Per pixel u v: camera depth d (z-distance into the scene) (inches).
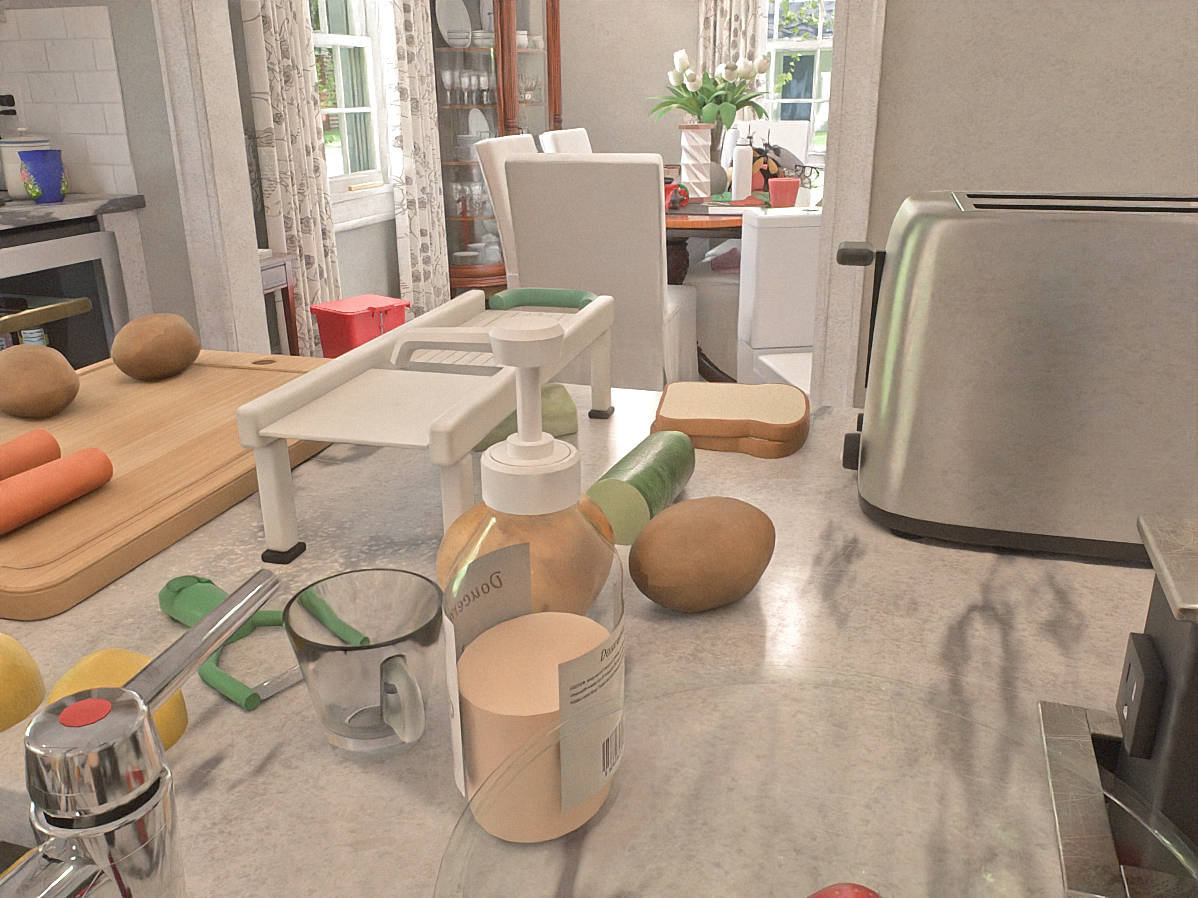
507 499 13.08
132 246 103.49
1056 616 20.18
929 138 78.06
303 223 162.36
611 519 23.37
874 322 24.86
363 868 13.86
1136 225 20.10
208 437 28.63
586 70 244.62
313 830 14.58
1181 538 14.08
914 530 23.26
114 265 99.30
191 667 10.92
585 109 247.79
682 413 29.61
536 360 12.65
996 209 21.73
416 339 13.33
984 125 76.56
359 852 14.15
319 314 147.17
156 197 102.36
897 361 22.54
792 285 111.12
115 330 100.30
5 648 17.25
